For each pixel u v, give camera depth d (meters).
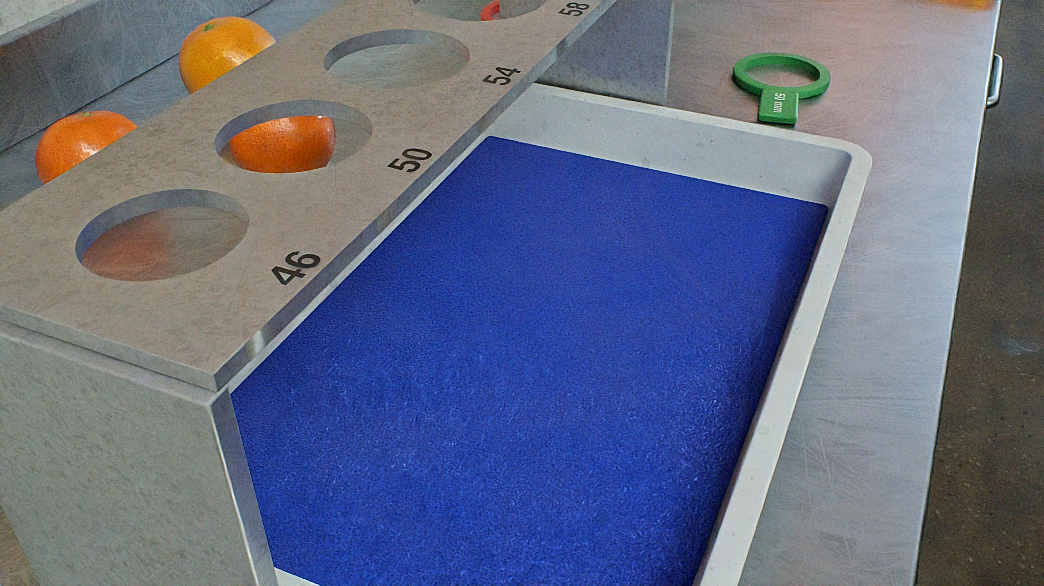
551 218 0.504
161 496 0.256
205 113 0.327
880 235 0.508
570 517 0.347
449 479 0.361
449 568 0.329
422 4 0.776
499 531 0.342
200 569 0.270
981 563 1.370
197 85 0.590
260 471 0.365
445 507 0.351
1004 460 1.525
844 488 0.370
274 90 0.340
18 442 0.273
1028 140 2.361
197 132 0.316
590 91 0.558
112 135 0.510
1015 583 1.343
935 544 1.396
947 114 0.618
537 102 0.560
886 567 0.341
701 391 0.399
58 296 0.245
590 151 0.562
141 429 0.241
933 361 0.428
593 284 0.458
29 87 0.590
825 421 0.399
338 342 0.425
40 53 0.592
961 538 1.405
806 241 0.486
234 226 0.518
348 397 0.397
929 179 0.553
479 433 0.380
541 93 0.556
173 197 0.289
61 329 0.238
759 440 0.335
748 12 0.758
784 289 0.454
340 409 0.392
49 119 0.610
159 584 0.287
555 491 0.356
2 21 0.581
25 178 0.560
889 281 0.476
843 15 0.752
